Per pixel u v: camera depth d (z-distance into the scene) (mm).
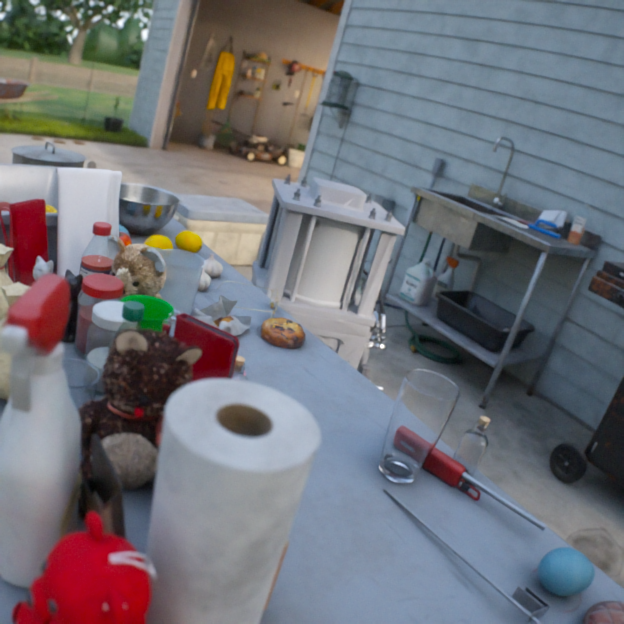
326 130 4418
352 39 4128
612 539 1896
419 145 3653
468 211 2708
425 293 3130
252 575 384
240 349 991
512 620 544
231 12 8103
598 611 544
